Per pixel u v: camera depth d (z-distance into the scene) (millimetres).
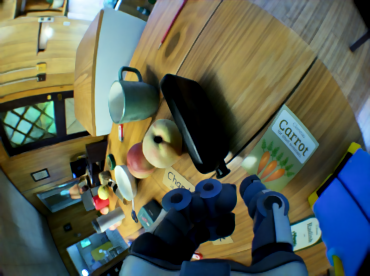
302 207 134
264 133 169
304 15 353
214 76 203
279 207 64
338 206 56
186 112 147
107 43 493
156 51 272
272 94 151
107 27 458
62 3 411
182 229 70
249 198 92
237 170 207
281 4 434
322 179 109
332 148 96
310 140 121
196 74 223
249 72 166
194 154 143
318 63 91
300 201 137
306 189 130
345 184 58
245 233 209
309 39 397
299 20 396
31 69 625
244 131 189
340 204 54
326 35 289
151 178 366
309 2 274
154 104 279
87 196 2249
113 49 531
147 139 222
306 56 101
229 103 197
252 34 146
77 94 785
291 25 451
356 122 57
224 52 182
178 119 148
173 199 86
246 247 209
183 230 70
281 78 137
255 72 160
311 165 123
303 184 133
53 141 1428
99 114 573
